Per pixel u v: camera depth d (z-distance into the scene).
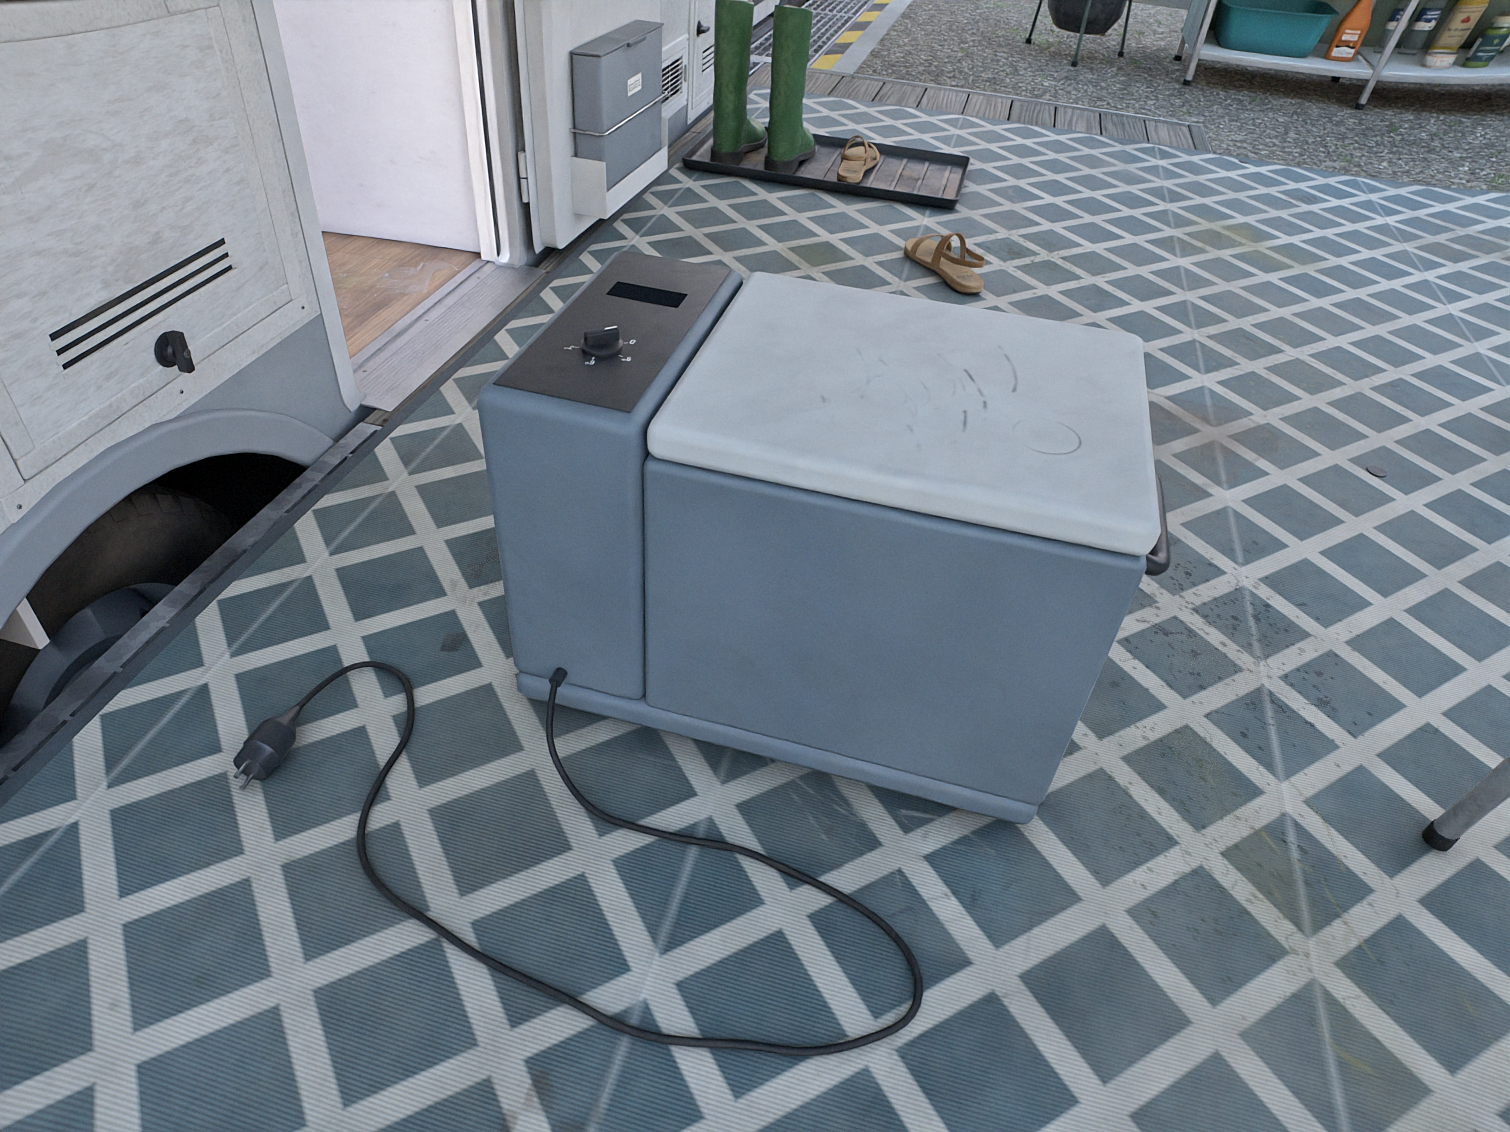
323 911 0.860
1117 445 0.787
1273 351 1.841
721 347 0.877
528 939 0.852
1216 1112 0.772
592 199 1.934
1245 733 1.089
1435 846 0.978
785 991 0.830
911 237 2.170
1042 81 3.381
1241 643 1.204
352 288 1.812
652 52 1.986
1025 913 0.901
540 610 0.943
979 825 0.972
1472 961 0.888
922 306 0.968
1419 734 1.103
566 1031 0.794
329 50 1.763
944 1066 0.790
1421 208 2.583
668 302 0.941
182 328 1.118
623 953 0.847
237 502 2.298
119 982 0.798
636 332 0.890
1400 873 0.956
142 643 1.096
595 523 0.850
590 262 1.962
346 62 1.772
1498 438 1.644
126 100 0.976
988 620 0.800
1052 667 0.813
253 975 0.811
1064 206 2.386
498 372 0.827
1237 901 0.923
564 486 0.833
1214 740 1.078
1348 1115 0.776
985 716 0.870
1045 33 4.048
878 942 0.869
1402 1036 0.829
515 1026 0.794
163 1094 0.735
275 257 1.241
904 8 4.257
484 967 0.830
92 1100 0.730
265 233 1.213
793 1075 0.778
